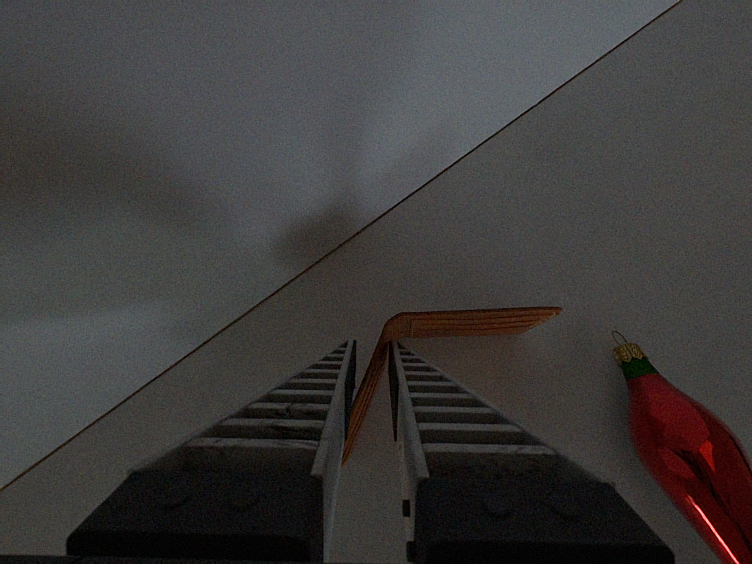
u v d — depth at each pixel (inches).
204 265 5.58
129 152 3.49
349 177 6.24
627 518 1.99
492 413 3.24
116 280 4.67
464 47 5.48
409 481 2.70
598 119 8.60
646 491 5.81
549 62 7.66
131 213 4.03
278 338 7.46
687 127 8.24
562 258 7.42
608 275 7.18
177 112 3.48
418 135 6.60
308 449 2.62
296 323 7.54
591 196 7.87
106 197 3.70
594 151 8.28
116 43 2.77
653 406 5.44
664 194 7.69
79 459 7.00
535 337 6.90
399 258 7.83
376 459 6.42
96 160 3.35
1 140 2.79
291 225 6.25
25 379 5.03
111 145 3.33
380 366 5.72
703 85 8.62
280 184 5.24
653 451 5.19
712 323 6.64
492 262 7.56
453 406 3.58
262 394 3.52
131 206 3.96
